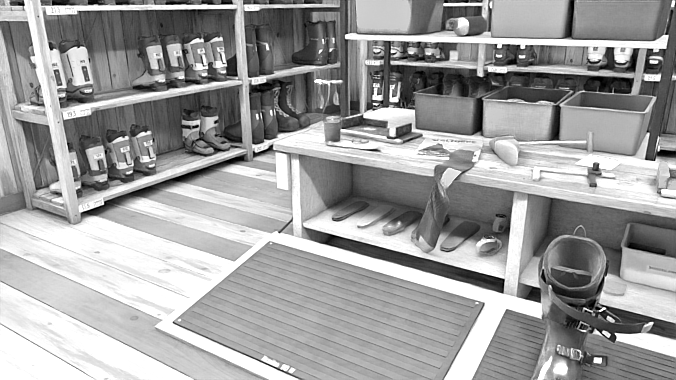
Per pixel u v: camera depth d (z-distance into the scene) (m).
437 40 1.980
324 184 2.109
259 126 3.400
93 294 1.820
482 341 1.424
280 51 4.045
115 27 2.855
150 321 1.661
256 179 3.002
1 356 1.502
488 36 1.979
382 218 2.055
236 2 3.024
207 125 3.264
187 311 1.652
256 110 3.375
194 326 1.587
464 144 1.861
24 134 2.551
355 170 2.274
